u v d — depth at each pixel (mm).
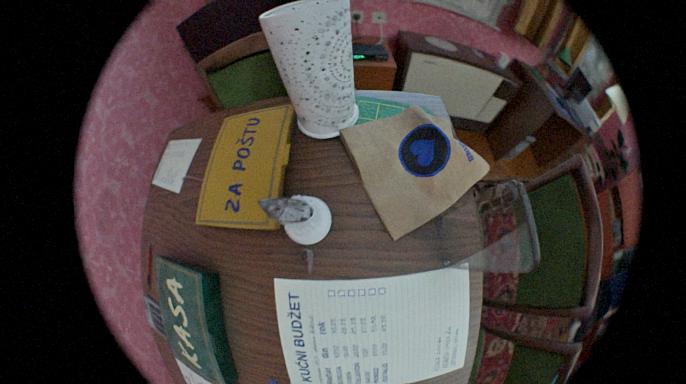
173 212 247
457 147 235
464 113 1031
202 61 244
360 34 779
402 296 215
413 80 825
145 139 345
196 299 154
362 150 270
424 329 195
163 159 296
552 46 344
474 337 181
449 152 240
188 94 569
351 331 196
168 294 145
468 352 171
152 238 220
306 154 288
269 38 126
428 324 198
